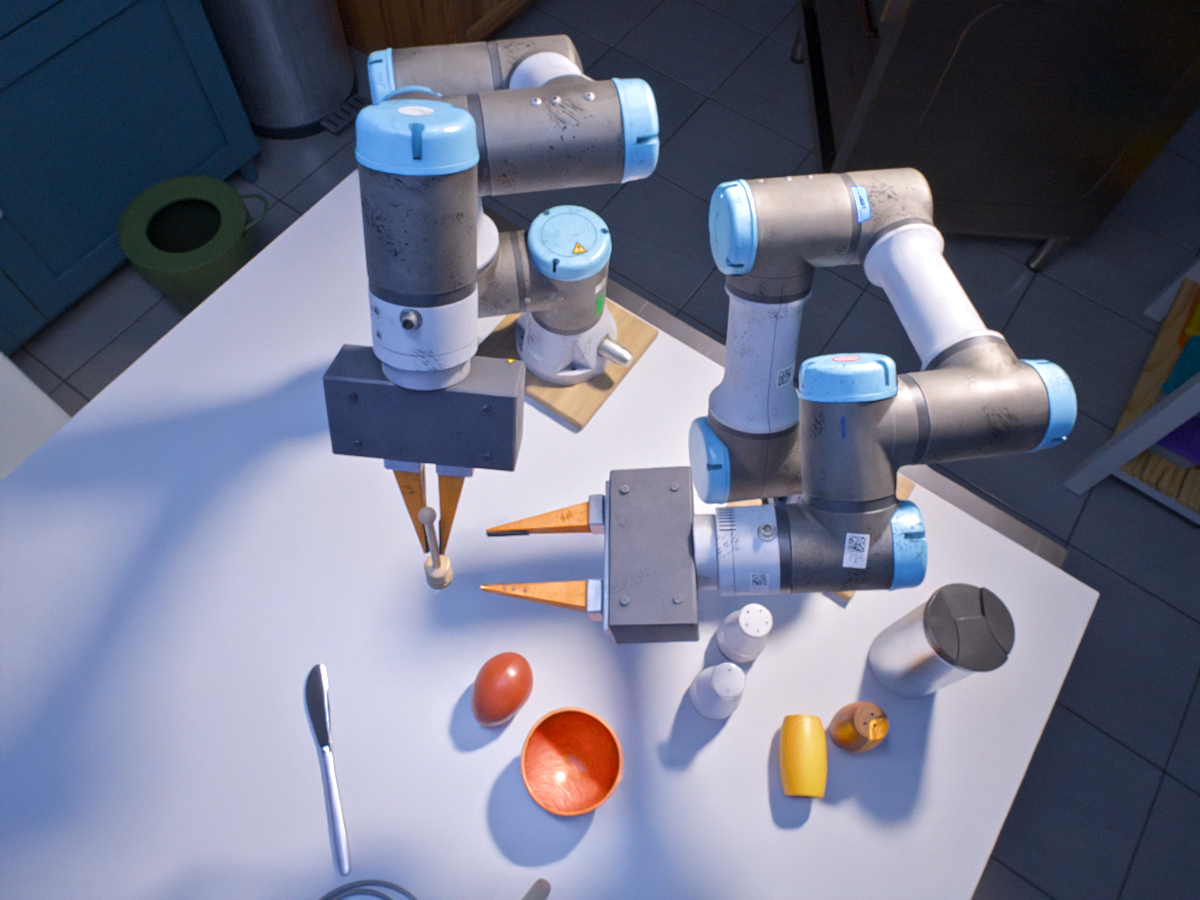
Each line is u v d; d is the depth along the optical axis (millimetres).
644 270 2059
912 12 1450
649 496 597
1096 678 1654
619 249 2085
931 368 586
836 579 557
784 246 660
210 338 1063
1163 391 1700
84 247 1779
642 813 836
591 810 782
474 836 820
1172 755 1592
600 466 1008
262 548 942
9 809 808
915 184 667
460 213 441
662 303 2017
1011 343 2014
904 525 549
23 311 1729
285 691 873
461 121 423
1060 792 1553
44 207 1649
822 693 899
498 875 805
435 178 421
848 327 2012
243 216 1693
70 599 905
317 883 794
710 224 707
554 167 515
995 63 1536
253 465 987
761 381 745
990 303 2066
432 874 803
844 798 852
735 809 842
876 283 679
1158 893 1481
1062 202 1851
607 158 517
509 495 985
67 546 931
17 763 828
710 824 835
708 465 797
